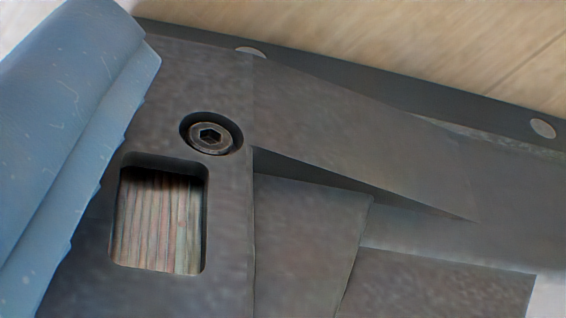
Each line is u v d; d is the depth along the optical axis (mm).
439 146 108
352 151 97
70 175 52
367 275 90
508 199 107
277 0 111
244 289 75
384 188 95
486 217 103
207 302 74
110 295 71
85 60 61
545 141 124
